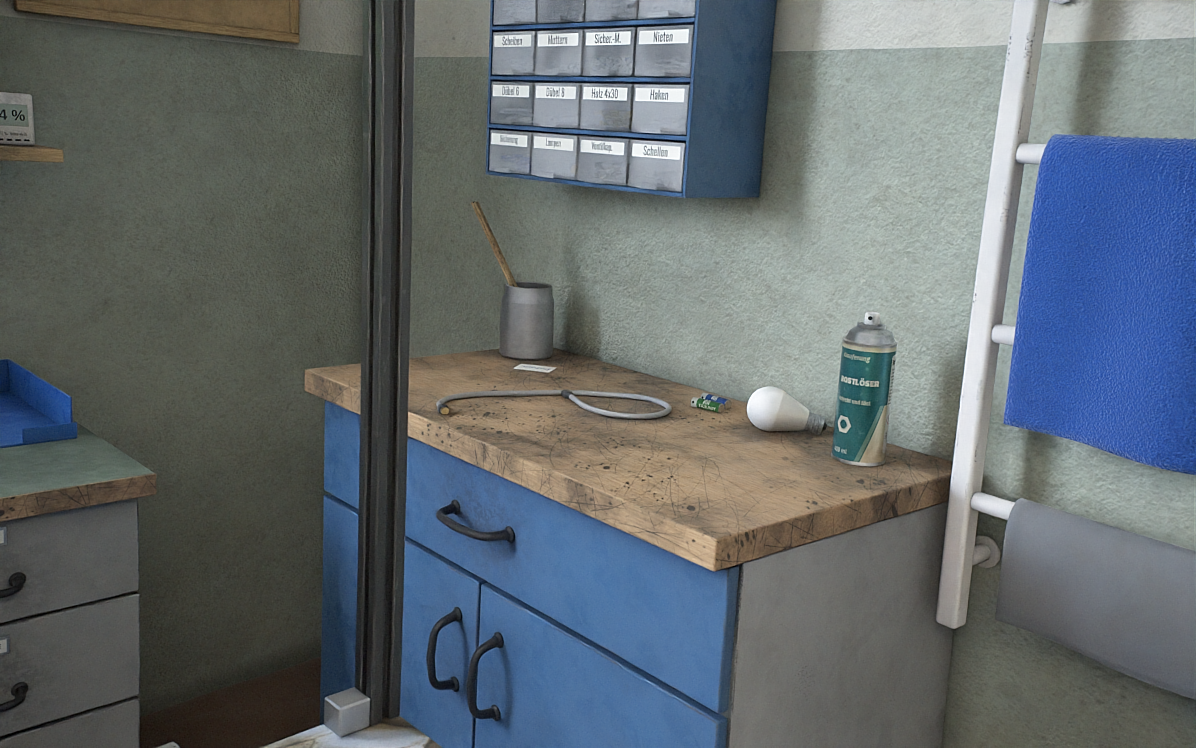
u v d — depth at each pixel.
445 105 2.211
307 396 2.481
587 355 1.962
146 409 2.260
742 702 1.201
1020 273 1.354
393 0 0.891
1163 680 1.194
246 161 2.296
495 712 1.483
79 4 2.042
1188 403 1.136
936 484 1.363
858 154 1.506
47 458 1.712
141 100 2.149
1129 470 1.282
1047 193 1.228
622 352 1.893
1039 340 1.252
